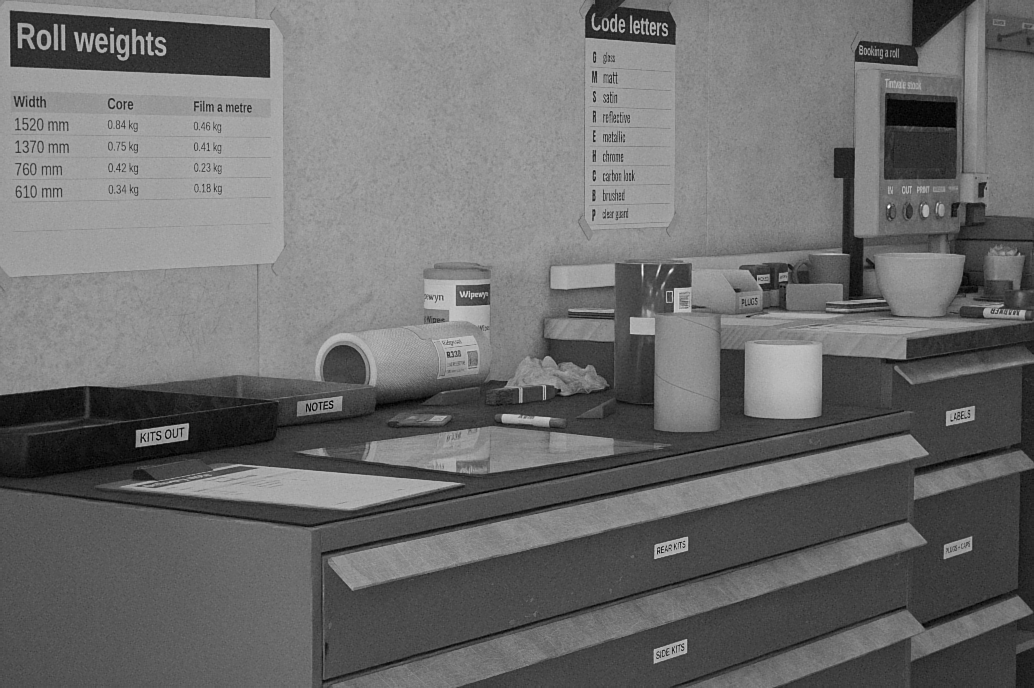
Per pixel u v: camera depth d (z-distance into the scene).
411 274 3.692
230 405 2.920
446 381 3.373
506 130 3.882
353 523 2.252
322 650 2.226
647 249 4.257
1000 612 3.959
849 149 4.468
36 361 3.052
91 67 3.104
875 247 4.917
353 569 2.227
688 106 4.349
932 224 4.476
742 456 2.861
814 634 3.038
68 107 3.074
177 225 3.253
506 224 3.895
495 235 3.871
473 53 3.796
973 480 3.810
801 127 4.708
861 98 4.285
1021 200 5.623
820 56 4.759
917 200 4.418
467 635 2.413
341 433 2.952
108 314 3.154
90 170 3.112
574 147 4.048
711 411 2.985
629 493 2.654
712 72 4.414
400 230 3.664
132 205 3.179
